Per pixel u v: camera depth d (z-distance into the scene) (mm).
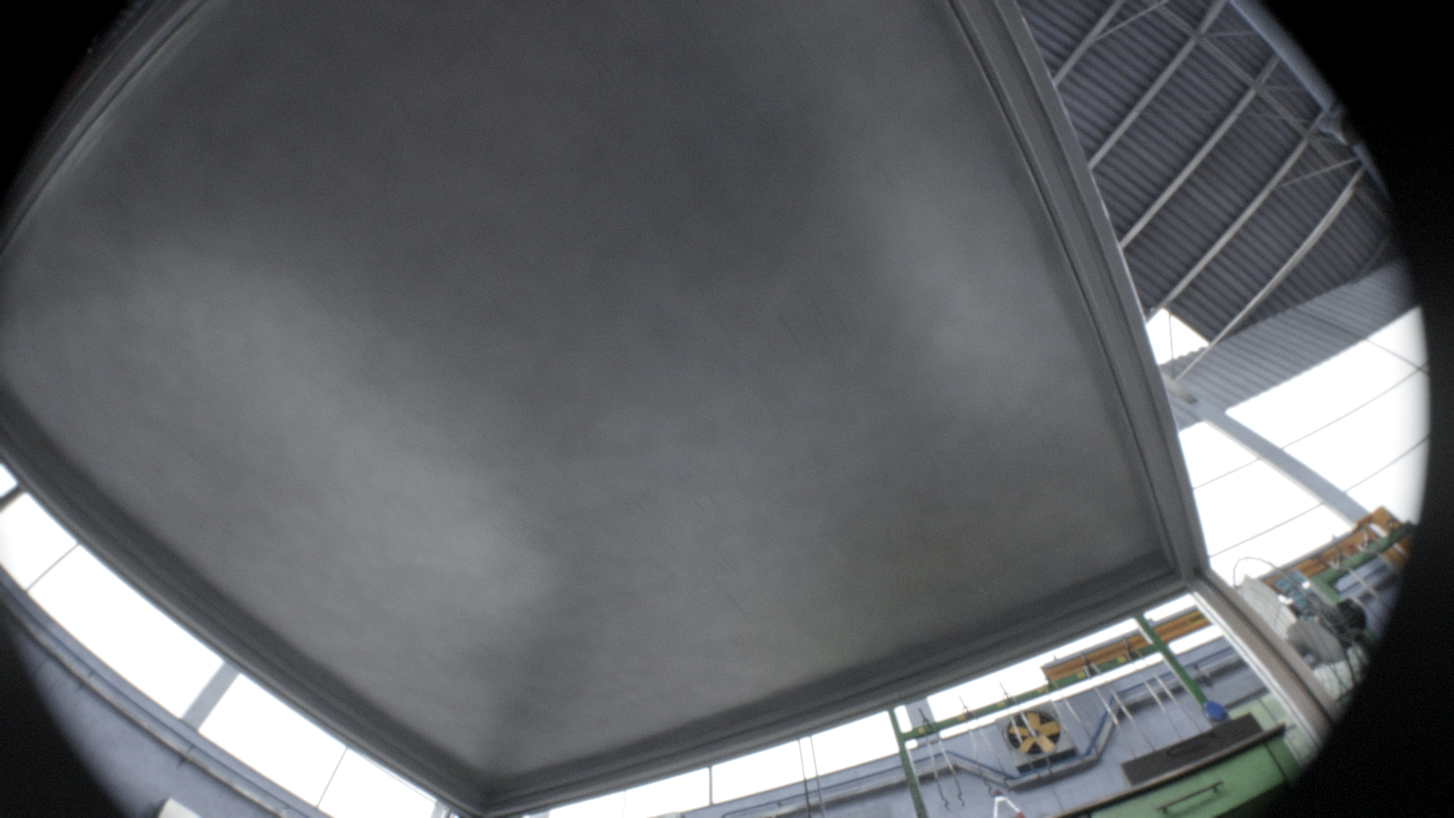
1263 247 8591
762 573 817
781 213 593
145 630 6724
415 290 633
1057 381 677
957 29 502
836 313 642
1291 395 7545
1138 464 723
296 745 7655
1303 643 1450
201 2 477
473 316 646
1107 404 691
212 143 556
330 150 563
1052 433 710
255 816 6506
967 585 827
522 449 726
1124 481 743
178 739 6260
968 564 809
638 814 7358
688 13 509
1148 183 8585
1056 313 638
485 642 889
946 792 5720
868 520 773
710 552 800
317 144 560
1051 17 7964
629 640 882
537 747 1020
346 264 619
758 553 801
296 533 795
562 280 627
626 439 718
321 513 777
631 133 559
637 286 629
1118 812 1294
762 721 955
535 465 737
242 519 785
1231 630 680
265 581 840
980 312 639
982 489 749
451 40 518
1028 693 2129
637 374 677
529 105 547
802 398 690
